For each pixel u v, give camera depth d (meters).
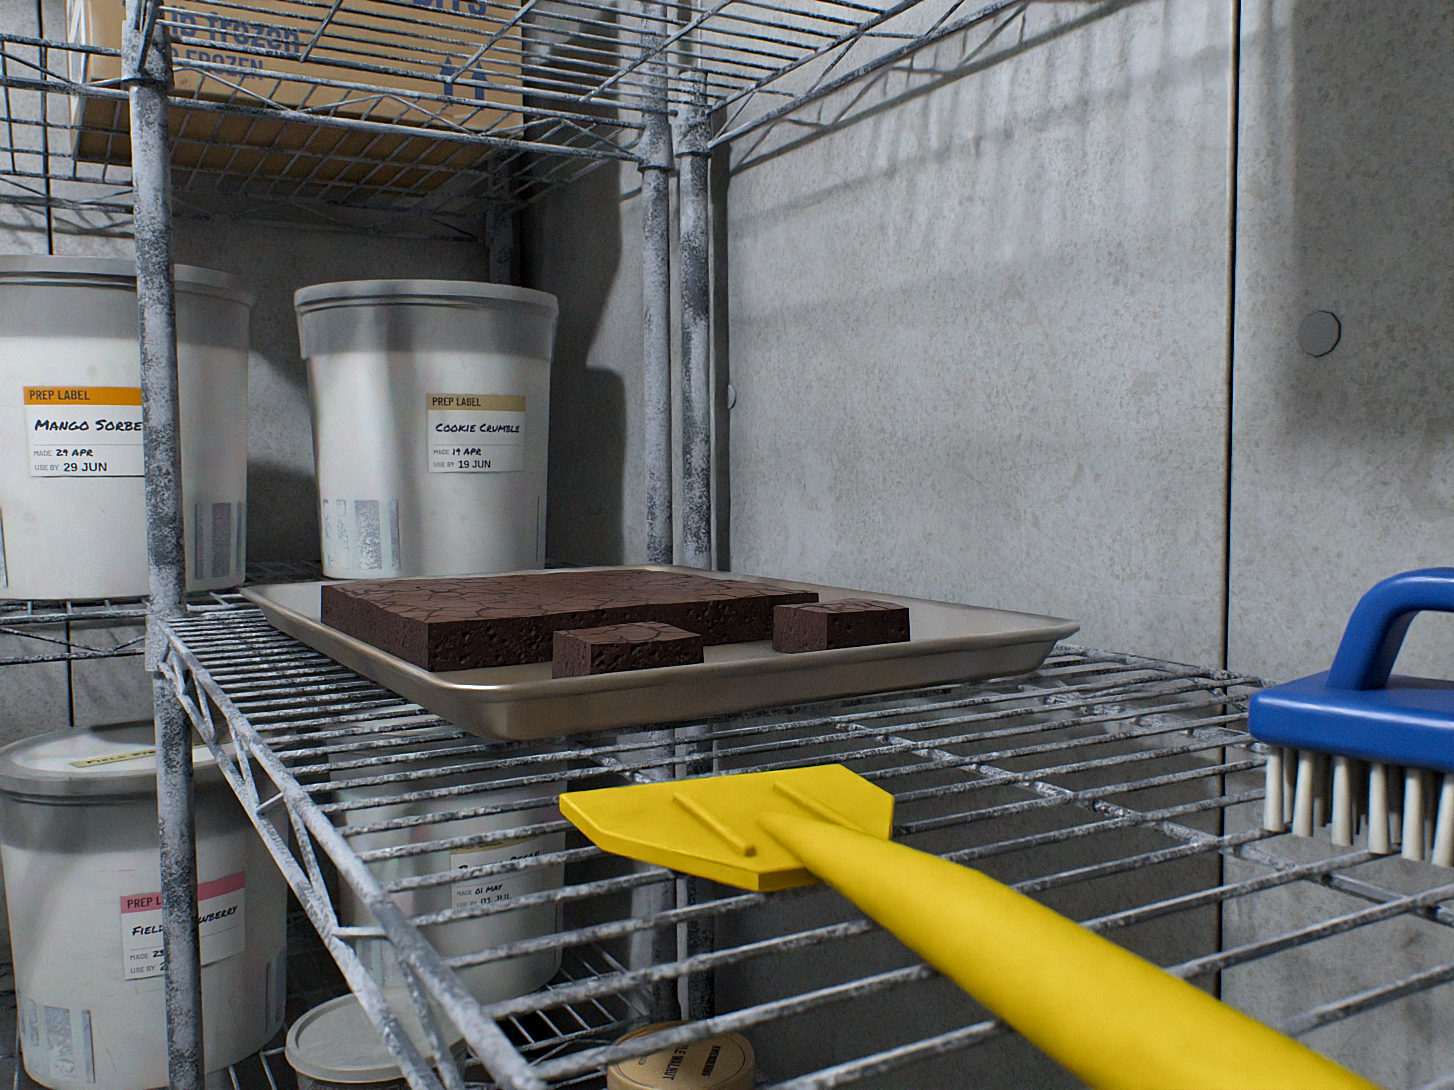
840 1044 0.972
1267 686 0.582
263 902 1.069
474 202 1.394
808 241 0.966
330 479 1.127
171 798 0.870
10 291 0.941
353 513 1.113
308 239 1.406
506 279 1.475
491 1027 0.228
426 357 1.086
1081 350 0.718
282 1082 1.444
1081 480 0.722
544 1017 1.137
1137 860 0.321
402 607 0.668
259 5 1.010
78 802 0.968
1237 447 0.627
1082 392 0.719
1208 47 0.633
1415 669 0.550
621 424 1.291
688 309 1.054
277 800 0.427
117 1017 0.993
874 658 0.526
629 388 1.270
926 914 0.238
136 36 0.830
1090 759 0.725
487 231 1.469
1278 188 0.601
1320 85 0.579
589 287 1.351
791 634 0.651
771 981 1.063
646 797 0.359
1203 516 0.647
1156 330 0.670
